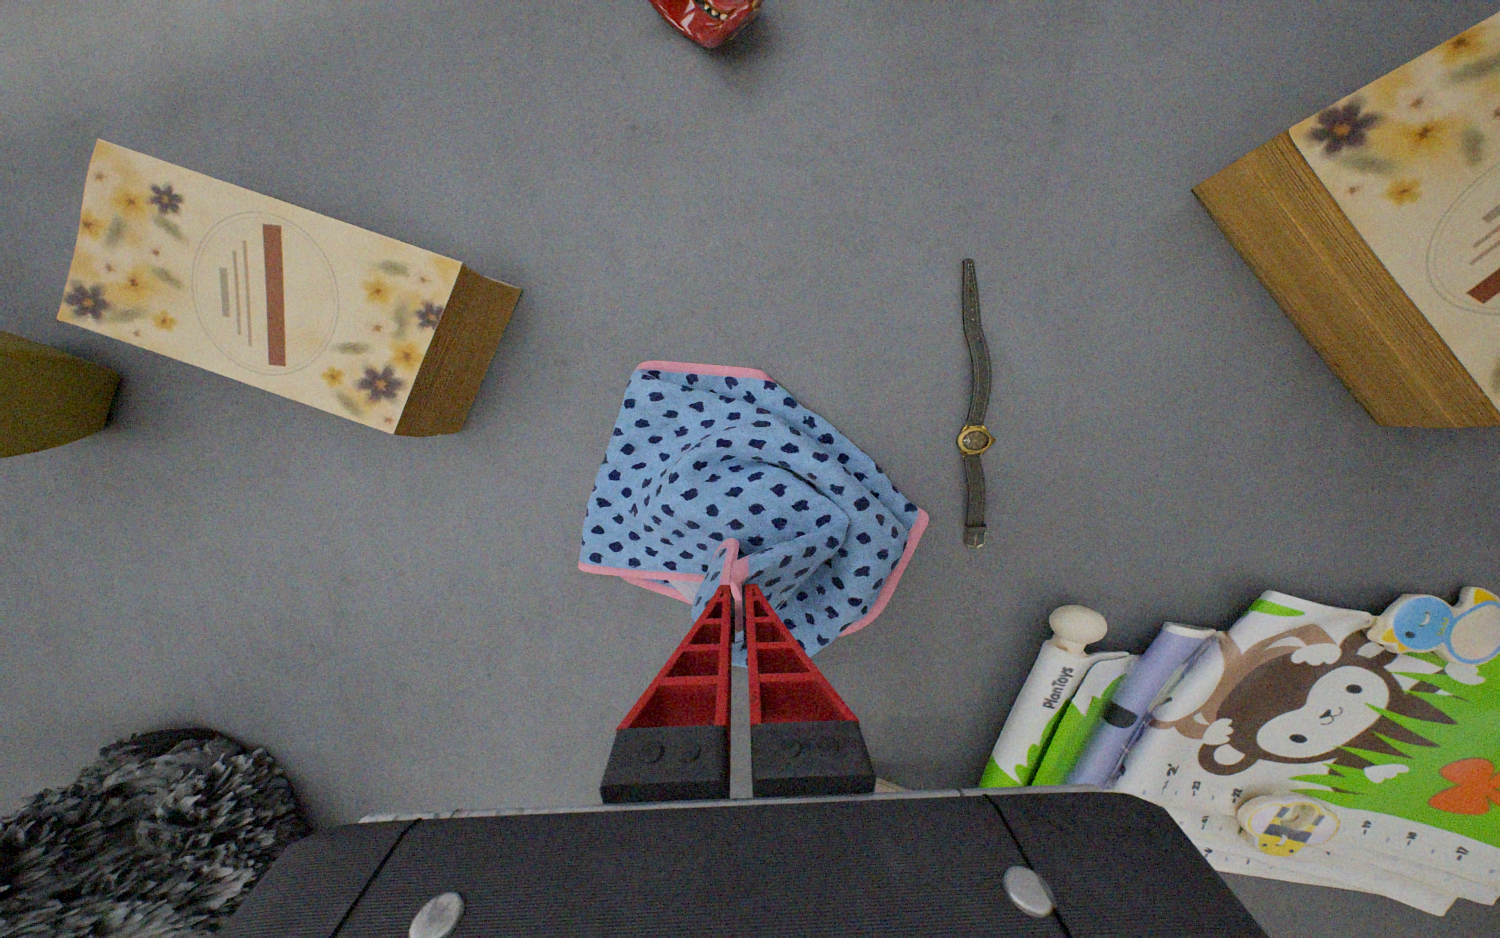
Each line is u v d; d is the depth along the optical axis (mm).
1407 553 223
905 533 225
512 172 219
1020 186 204
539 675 275
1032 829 65
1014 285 212
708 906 56
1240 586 233
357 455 255
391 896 58
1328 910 268
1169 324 211
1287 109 191
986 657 251
